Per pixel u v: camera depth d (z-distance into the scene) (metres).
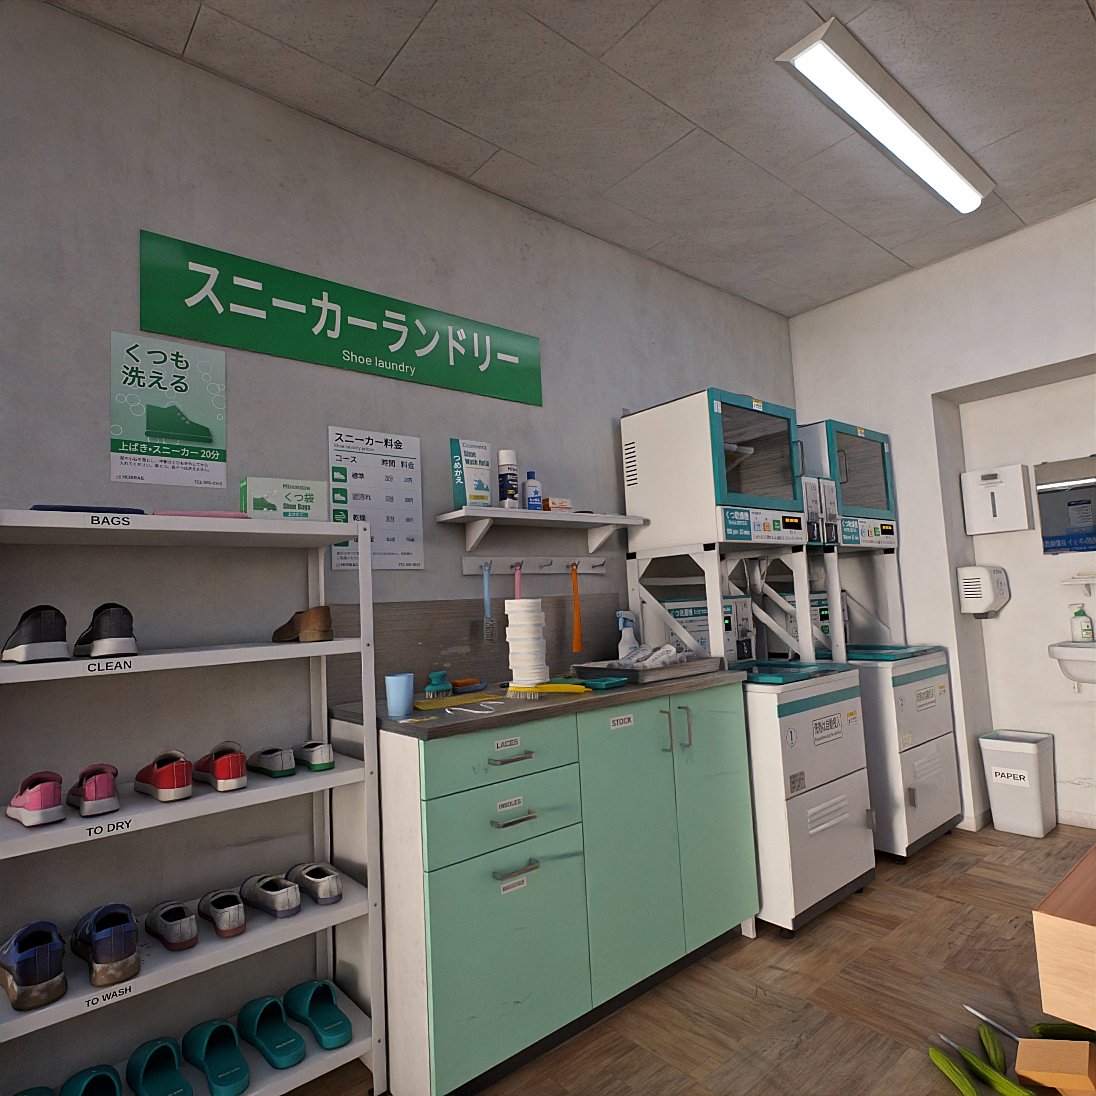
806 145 2.321
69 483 1.574
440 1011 1.451
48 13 1.640
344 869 1.782
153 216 1.745
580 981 1.699
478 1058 1.498
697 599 2.674
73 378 1.599
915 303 3.262
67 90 1.649
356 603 1.992
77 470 1.586
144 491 1.670
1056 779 3.095
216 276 1.822
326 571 1.944
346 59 1.864
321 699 1.884
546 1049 1.687
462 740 1.551
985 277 3.037
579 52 1.880
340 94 1.988
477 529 2.204
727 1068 1.595
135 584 1.638
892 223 2.848
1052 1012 0.652
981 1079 1.512
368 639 1.643
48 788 1.276
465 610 2.227
